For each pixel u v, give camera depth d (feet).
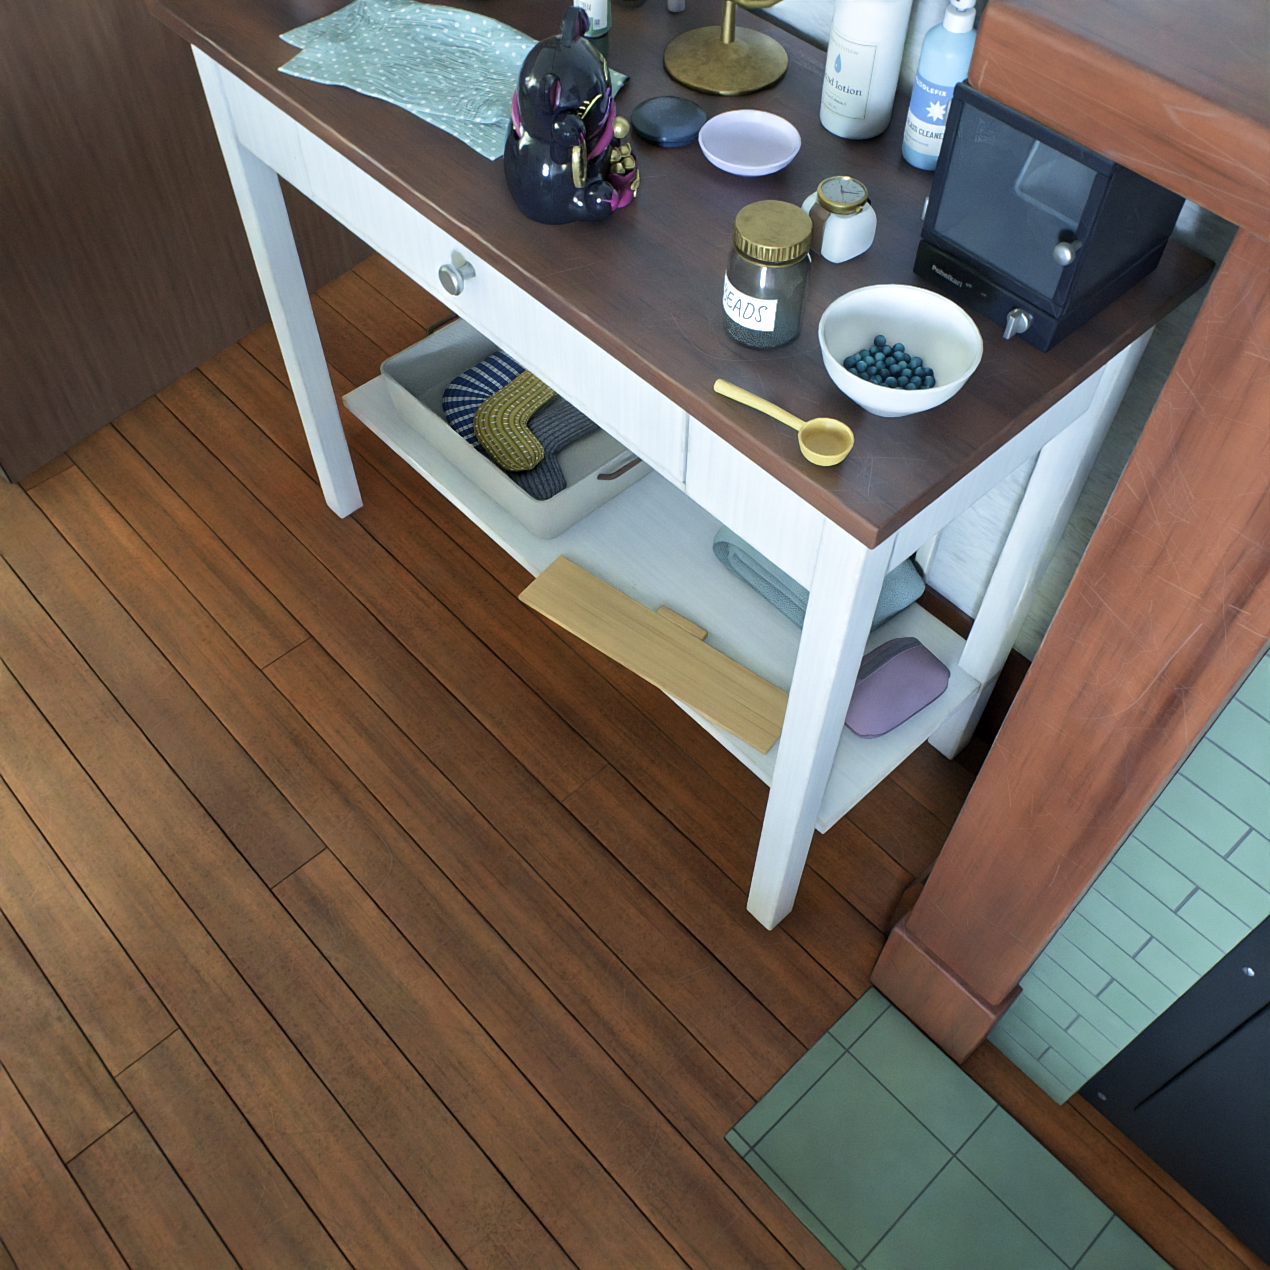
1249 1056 3.383
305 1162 4.184
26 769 5.062
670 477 3.335
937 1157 4.211
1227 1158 3.772
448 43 3.724
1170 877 3.124
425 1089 4.334
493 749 5.152
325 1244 4.034
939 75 3.155
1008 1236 4.067
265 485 6.007
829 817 4.337
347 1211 4.096
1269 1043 3.280
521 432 5.306
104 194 5.521
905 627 4.832
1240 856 2.879
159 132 5.567
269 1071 4.362
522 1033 4.456
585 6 3.559
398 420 5.462
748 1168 4.195
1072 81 1.380
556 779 5.073
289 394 6.383
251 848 4.869
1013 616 4.322
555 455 5.293
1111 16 1.385
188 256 6.067
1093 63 1.351
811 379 2.882
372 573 5.695
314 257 6.726
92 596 5.592
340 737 5.175
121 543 5.779
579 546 5.049
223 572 5.685
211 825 4.926
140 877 4.789
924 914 4.005
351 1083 4.342
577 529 5.103
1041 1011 4.039
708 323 2.993
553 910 4.736
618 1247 4.044
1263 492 2.122
